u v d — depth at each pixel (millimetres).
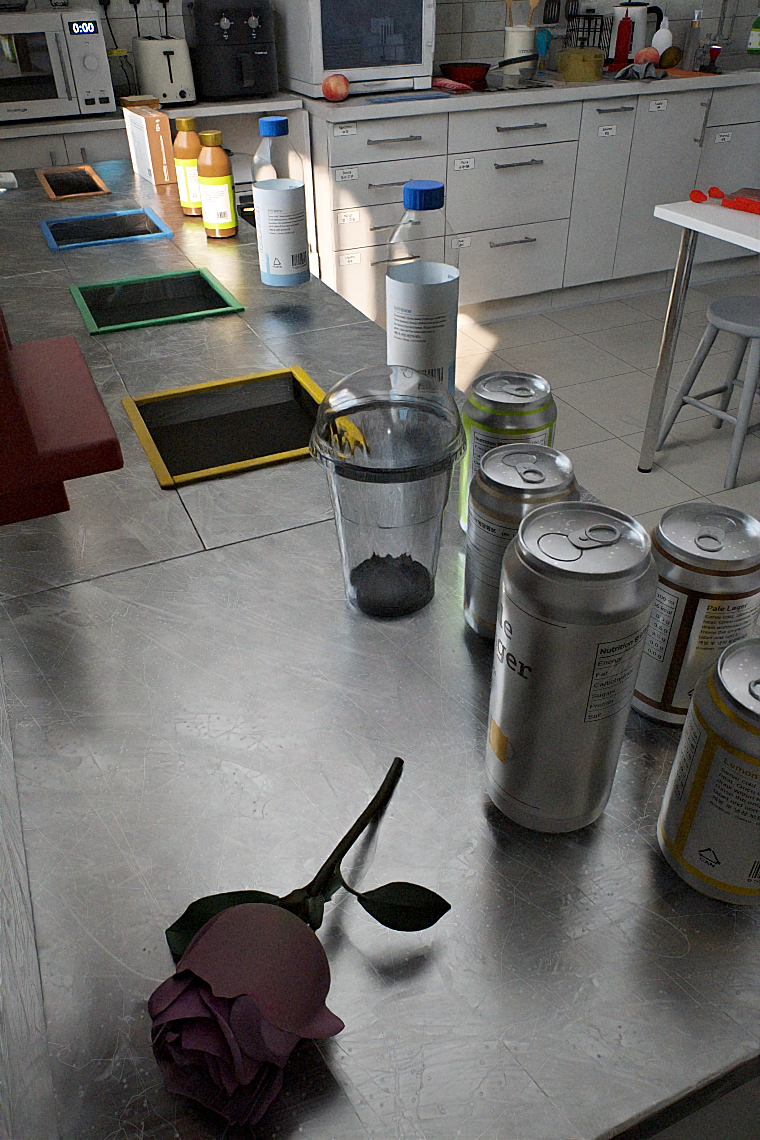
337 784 462
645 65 3121
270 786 461
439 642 555
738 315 2304
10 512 322
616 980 371
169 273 1195
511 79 3207
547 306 3617
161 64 2736
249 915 341
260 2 2766
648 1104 331
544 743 385
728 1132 419
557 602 340
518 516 480
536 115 3069
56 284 1181
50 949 388
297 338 998
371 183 2958
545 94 2999
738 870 374
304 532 663
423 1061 346
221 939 331
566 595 338
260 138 3258
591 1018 358
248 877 416
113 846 432
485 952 383
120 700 517
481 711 504
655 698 473
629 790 454
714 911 397
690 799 375
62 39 2518
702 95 3299
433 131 2948
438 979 373
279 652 550
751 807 350
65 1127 329
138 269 1230
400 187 3008
